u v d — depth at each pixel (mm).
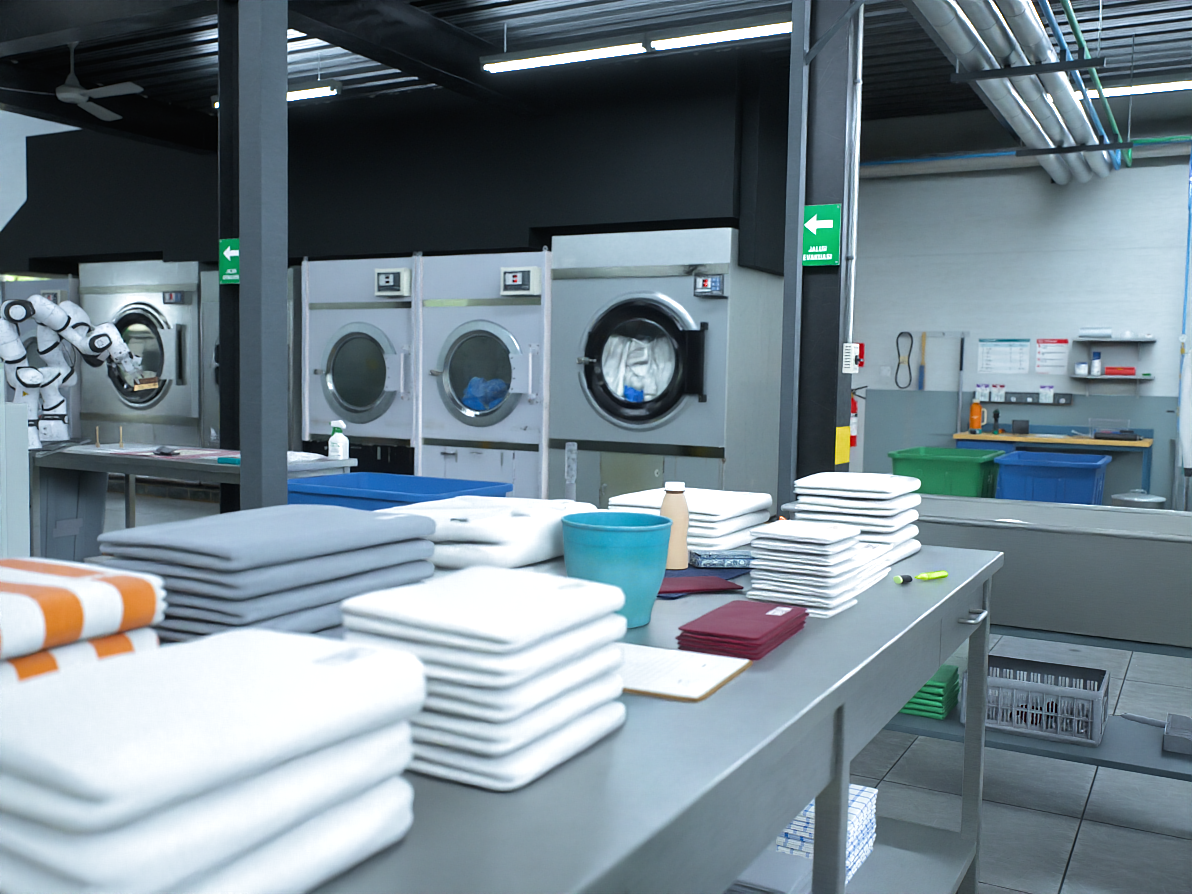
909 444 10045
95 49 8297
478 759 1081
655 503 2553
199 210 10590
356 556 1484
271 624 1359
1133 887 2885
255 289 1792
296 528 1454
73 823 687
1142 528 3606
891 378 10093
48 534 5951
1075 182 9273
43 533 5930
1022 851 3093
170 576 1367
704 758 1172
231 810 772
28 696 823
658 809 1032
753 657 1580
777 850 2452
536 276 8688
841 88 4505
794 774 1420
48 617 1080
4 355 5297
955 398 9830
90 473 6138
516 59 7415
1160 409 9053
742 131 8063
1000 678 3413
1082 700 3308
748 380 8459
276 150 1799
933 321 9888
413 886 869
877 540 2380
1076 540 3142
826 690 1434
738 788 1162
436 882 877
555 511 1888
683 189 8169
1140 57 7961
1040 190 9407
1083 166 8552
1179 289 8944
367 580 1511
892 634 1755
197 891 754
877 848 2571
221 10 6036
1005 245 9564
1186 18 7144
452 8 7167
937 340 9880
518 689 1078
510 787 1063
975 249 9685
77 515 6091
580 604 1169
